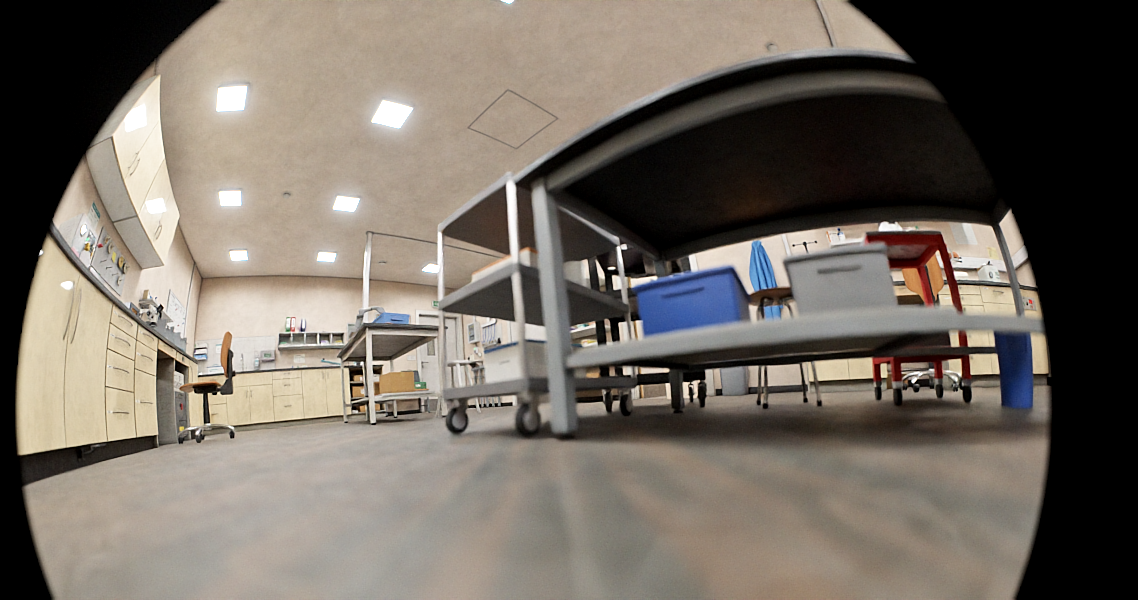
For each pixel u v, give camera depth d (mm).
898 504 141
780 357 982
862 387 1616
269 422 3766
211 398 3048
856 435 403
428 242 4356
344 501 358
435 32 970
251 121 1087
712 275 673
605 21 936
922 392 929
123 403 738
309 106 1286
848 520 158
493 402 6050
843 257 424
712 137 533
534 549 227
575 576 183
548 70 1492
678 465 433
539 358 1125
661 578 165
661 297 780
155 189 686
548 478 440
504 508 326
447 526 281
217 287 3305
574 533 250
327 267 4420
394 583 177
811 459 336
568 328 814
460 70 1411
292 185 2202
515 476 466
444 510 327
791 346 705
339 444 1064
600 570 186
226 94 617
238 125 1033
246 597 125
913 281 858
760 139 482
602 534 242
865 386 1594
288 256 3643
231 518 254
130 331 771
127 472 388
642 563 187
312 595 148
